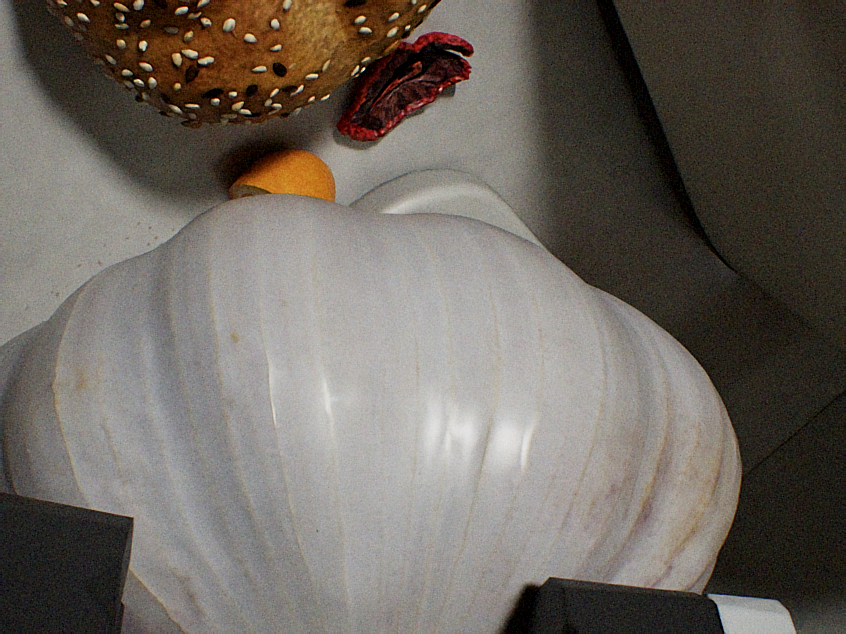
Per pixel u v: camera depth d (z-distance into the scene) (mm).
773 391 550
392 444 78
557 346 83
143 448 79
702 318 479
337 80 265
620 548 85
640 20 318
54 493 80
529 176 377
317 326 78
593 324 86
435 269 85
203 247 84
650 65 337
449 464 78
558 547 80
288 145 322
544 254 92
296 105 264
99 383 81
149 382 80
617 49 349
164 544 78
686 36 302
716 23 283
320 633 79
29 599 63
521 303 84
